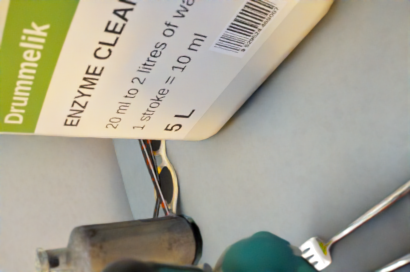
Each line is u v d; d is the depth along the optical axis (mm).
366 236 200
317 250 226
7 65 162
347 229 201
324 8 212
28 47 158
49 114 203
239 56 222
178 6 171
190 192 349
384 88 196
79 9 152
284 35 219
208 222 324
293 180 249
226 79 238
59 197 429
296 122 249
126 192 467
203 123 277
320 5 207
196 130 283
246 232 284
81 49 172
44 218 401
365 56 207
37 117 202
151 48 189
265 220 268
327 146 227
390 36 193
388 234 189
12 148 434
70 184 450
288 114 255
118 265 82
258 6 189
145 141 392
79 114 214
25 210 393
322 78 232
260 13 195
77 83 191
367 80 205
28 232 379
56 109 202
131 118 237
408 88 184
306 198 238
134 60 192
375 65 201
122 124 239
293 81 252
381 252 191
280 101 262
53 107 200
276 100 265
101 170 491
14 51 157
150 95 224
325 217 225
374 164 199
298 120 248
